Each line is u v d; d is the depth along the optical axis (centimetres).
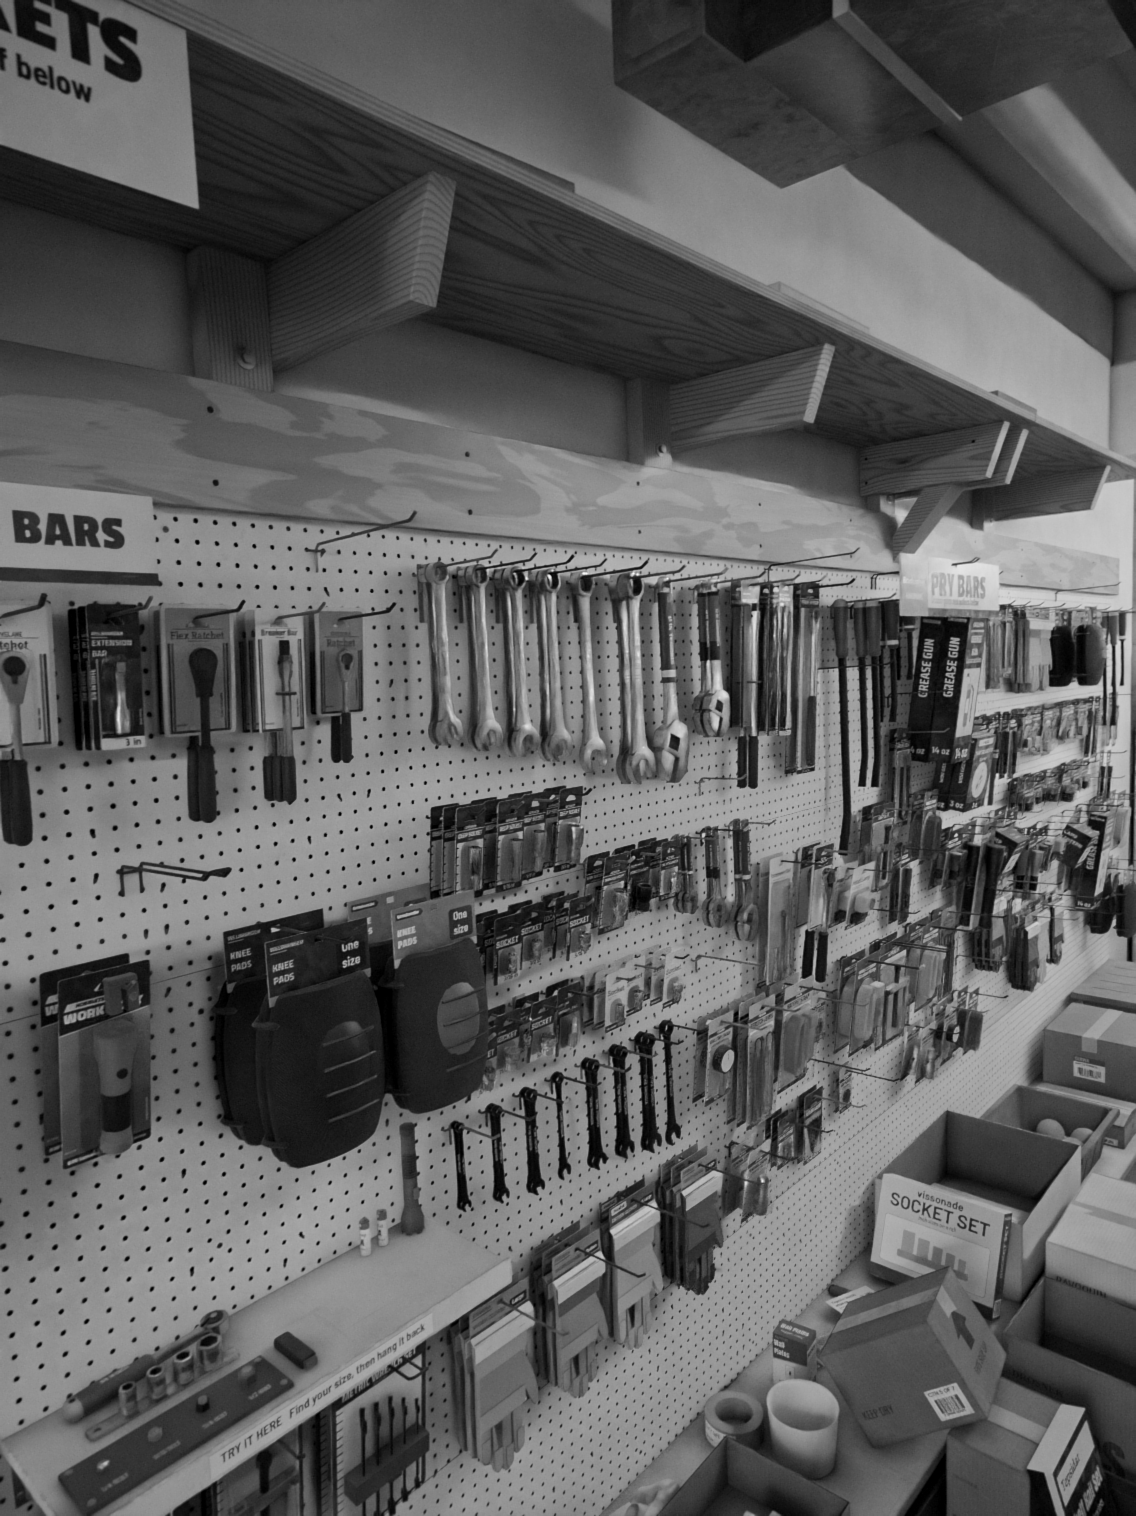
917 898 280.4
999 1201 282.6
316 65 135.3
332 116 94.2
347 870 137.8
